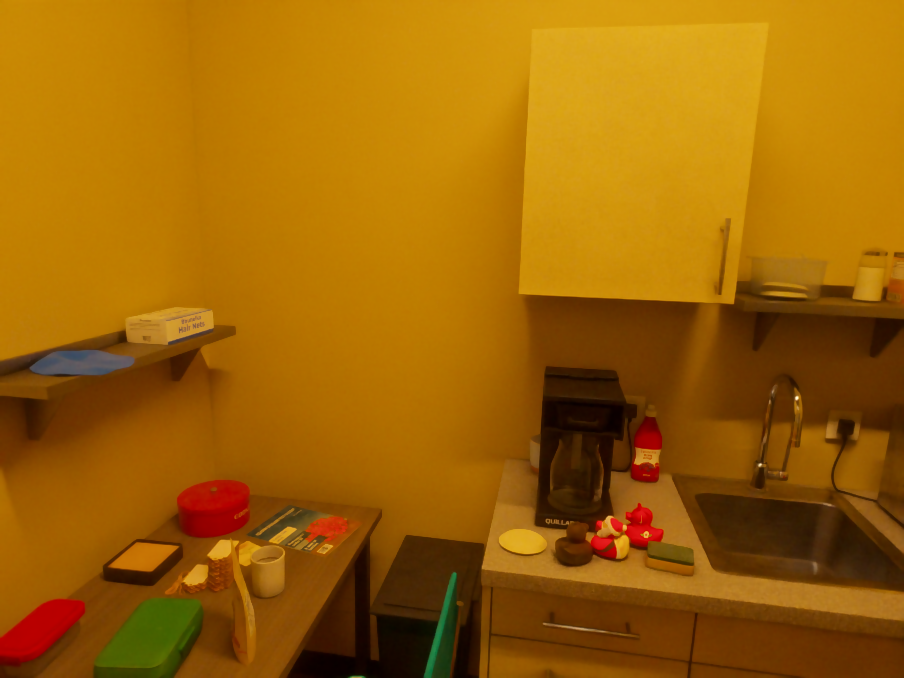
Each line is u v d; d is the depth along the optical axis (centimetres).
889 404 163.6
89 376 125.1
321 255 183.3
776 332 164.9
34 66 126.2
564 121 135.1
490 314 177.8
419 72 167.4
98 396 149.9
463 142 169.2
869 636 118.5
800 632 120.8
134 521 166.1
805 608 115.6
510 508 152.8
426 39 165.3
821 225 157.6
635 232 137.3
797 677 123.0
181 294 181.0
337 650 211.9
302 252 184.2
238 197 184.2
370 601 205.4
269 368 194.1
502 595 130.8
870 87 149.4
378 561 201.6
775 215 159.0
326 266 183.7
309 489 200.6
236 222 185.9
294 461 199.5
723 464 174.8
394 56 167.7
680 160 132.6
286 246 184.7
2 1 118.2
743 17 151.1
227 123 180.0
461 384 183.8
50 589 138.7
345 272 183.0
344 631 209.7
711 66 127.8
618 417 142.5
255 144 179.8
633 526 136.2
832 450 168.7
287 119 176.6
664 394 173.7
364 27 167.6
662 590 120.1
